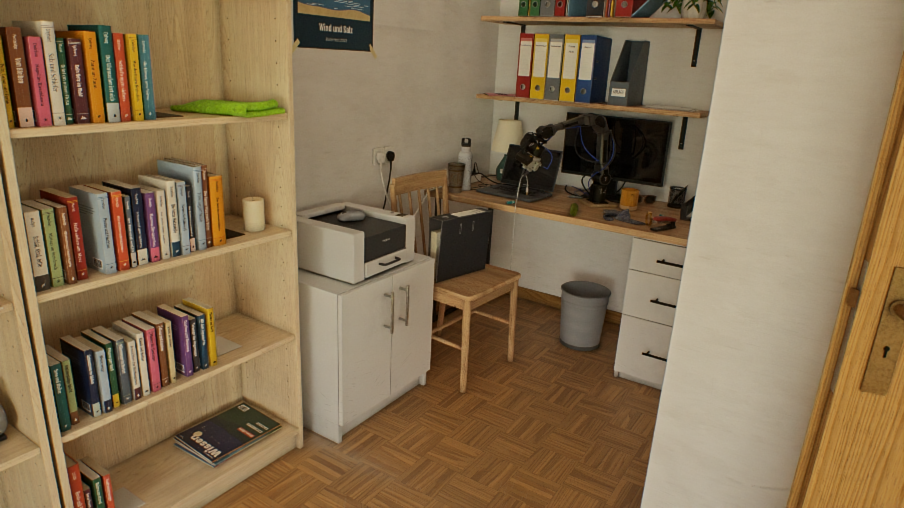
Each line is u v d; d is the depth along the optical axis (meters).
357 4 2.470
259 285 2.126
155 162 1.849
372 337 2.266
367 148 2.711
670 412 1.490
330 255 2.190
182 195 1.635
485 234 2.786
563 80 2.998
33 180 1.573
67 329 1.726
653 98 3.069
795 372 1.311
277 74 1.844
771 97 1.218
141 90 1.493
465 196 3.011
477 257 2.798
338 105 2.504
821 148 1.190
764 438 1.379
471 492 2.039
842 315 1.008
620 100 2.895
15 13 1.461
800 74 1.181
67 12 1.558
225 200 2.094
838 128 1.167
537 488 2.075
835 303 1.238
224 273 2.153
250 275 2.142
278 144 1.911
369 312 2.219
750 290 1.324
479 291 2.578
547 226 3.559
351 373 2.203
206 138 1.981
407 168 2.991
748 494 1.429
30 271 1.327
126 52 1.443
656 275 2.622
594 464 2.217
